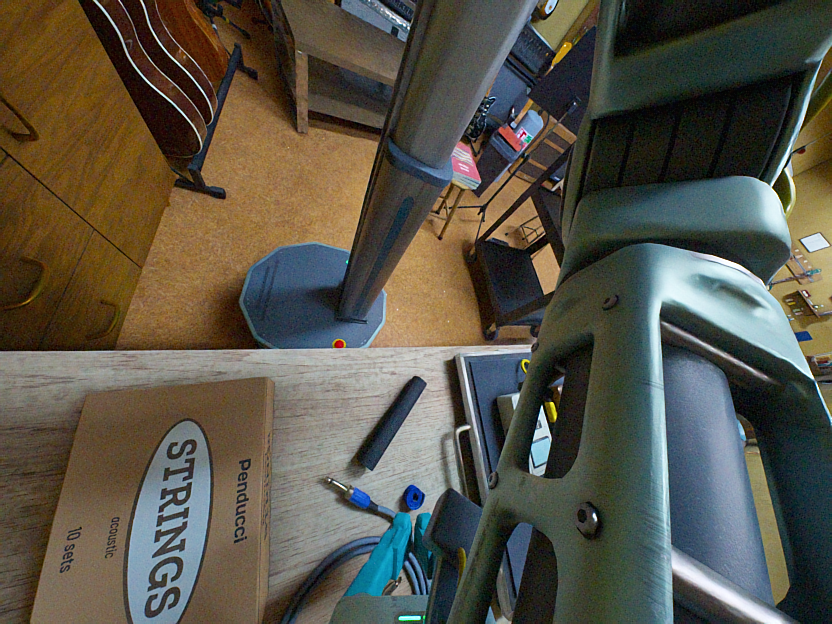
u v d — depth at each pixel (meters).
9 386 0.174
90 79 0.512
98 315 0.574
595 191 0.116
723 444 0.051
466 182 1.226
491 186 2.358
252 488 0.180
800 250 4.175
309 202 1.253
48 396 0.181
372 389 0.310
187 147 0.898
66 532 0.133
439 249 1.620
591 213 0.101
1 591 0.142
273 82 1.448
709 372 0.061
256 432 0.194
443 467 0.317
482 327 1.541
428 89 0.246
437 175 0.327
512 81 2.191
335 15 1.281
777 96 0.082
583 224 0.100
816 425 0.053
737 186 0.081
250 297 0.724
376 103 1.634
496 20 0.200
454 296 1.521
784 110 0.081
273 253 0.810
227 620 0.150
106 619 0.128
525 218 2.465
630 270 0.073
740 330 0.060
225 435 0.184
